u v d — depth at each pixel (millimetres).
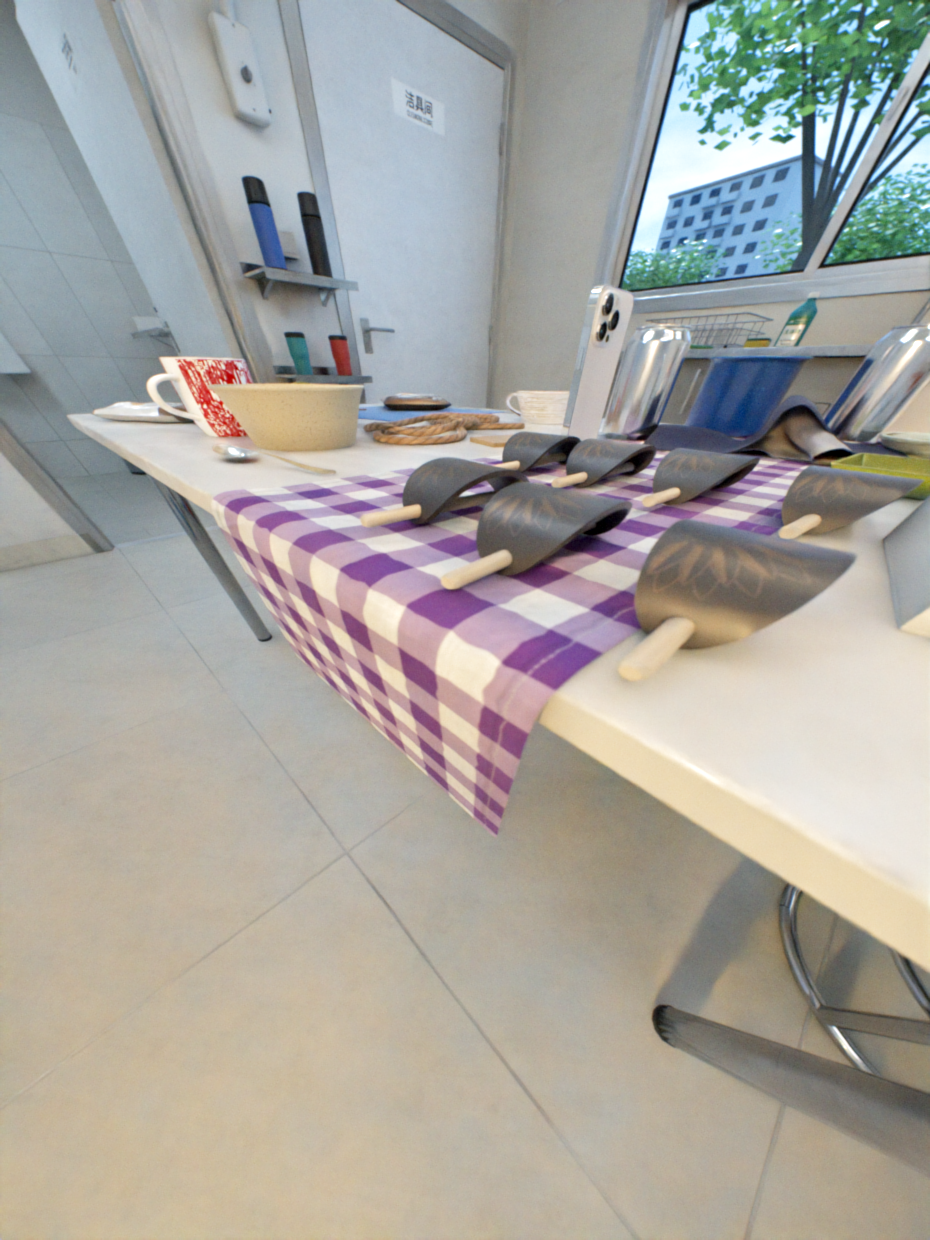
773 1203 368
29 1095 417
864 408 397
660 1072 436
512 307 2170
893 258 1268
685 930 549
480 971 508
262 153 1278
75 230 2217
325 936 538
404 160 1518
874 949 533
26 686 955
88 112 1348
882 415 395
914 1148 201
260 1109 411
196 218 1303
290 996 486
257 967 509
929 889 58
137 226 1579
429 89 1440
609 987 496
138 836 651
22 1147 389
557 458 312
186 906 566
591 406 365
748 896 585
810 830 66
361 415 695
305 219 1359
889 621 122
